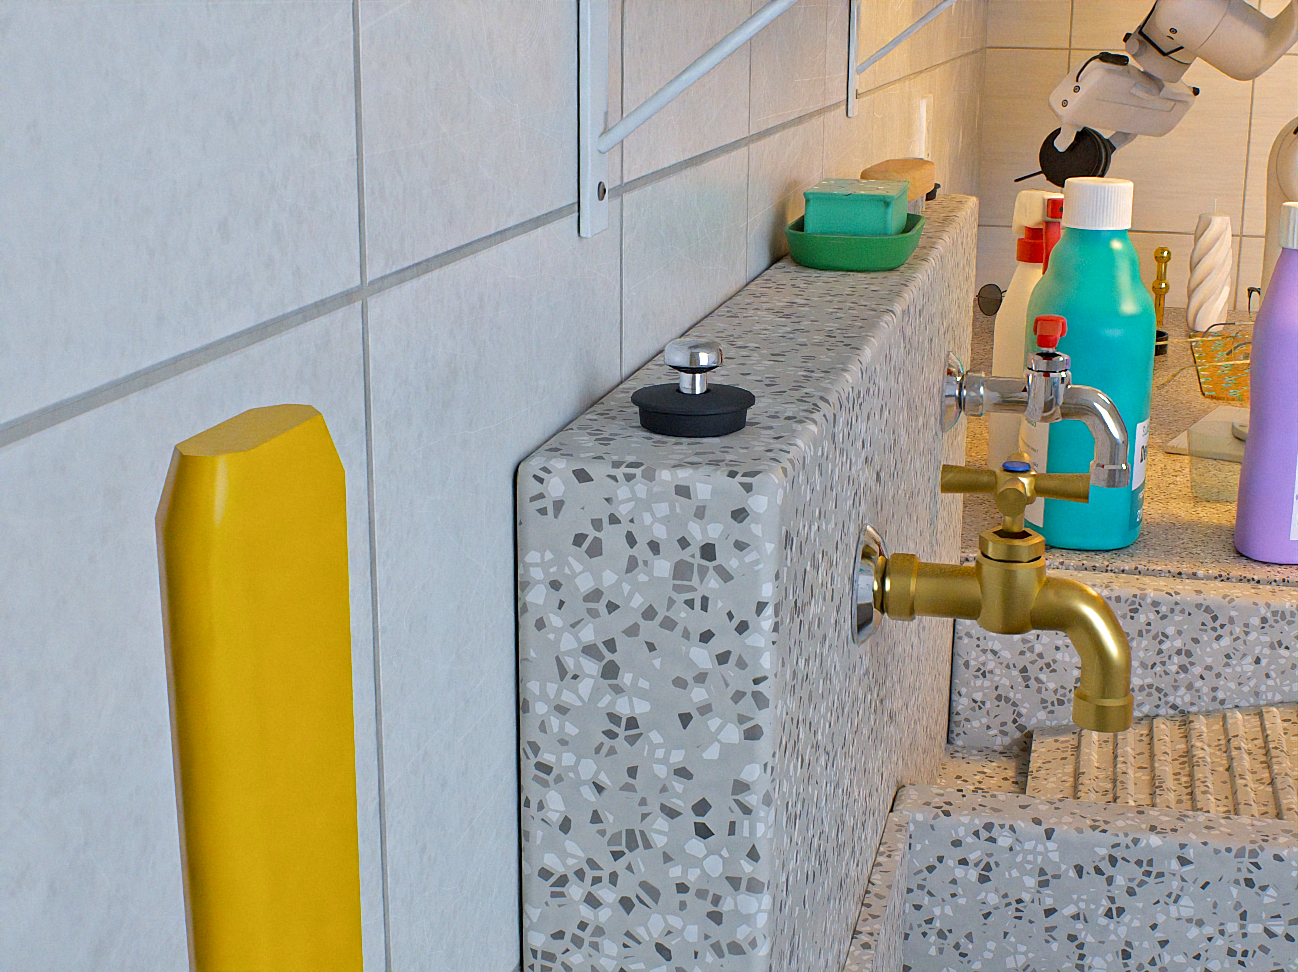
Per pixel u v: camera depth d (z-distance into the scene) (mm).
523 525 581
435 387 509
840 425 686
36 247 312
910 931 996
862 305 864
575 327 641
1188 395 1999
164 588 103
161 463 361
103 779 347
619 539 574
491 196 543
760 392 676
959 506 1364
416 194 484
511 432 578
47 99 312
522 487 578
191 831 106
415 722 511
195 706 103
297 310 417
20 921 321
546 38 585
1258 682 1339
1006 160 2596
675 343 611
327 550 112
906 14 1571
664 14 734
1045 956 980
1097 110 2105
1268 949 949
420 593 508
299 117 411
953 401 1133
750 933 598
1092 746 1321
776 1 607
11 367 308
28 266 310
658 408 603
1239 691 1344
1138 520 1449
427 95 487
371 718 479
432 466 511
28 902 324
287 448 107
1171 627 1344
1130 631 1353
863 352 758
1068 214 1439
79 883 340
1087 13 2520
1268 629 1327
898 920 953
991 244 2631
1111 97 2102
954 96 2100
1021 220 1595
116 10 332
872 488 802
